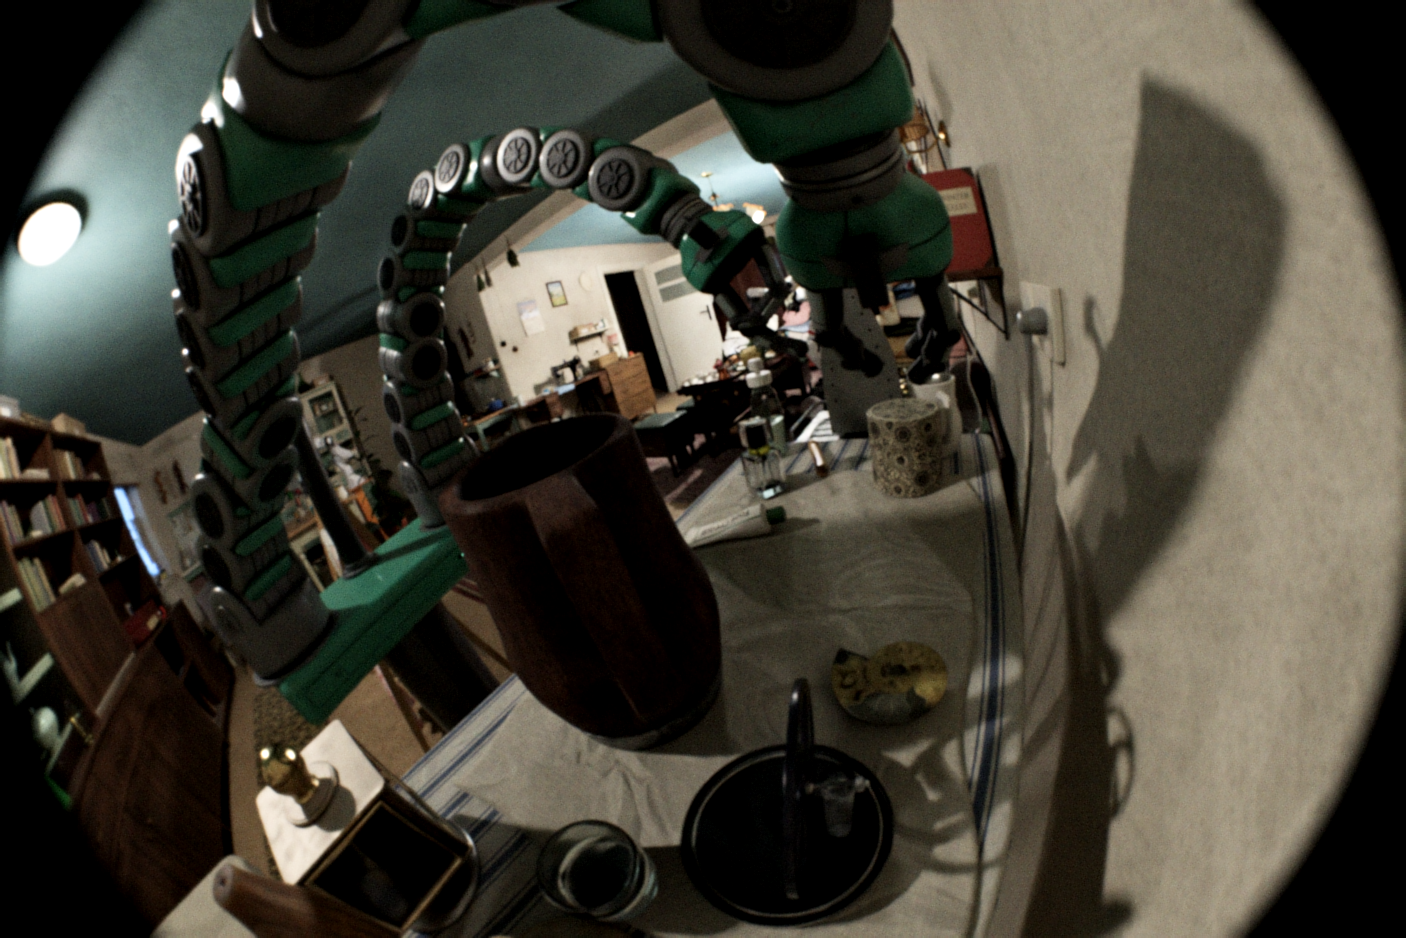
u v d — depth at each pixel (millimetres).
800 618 280
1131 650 153
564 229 3706
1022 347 543
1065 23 75
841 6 61
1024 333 365
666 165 365
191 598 1906
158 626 833
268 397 250
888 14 61
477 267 3463
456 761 211
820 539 363
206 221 75
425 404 626
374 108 97
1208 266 68
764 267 355
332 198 150
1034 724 337
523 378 4115
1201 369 92
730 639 281
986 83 274
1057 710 271
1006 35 155
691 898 116
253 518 298
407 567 535
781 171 143
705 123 1910
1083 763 170
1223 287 61
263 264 136
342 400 4057
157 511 1757
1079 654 251
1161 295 116
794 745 92
